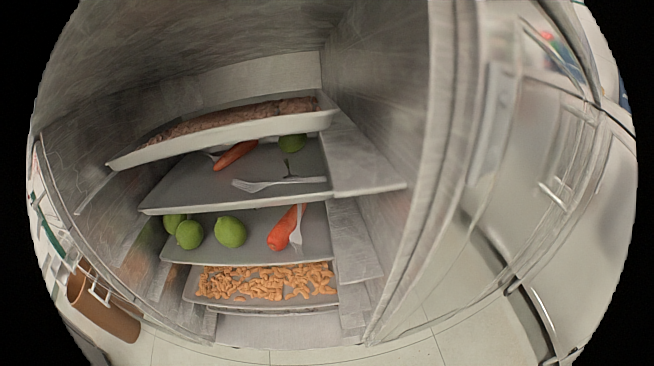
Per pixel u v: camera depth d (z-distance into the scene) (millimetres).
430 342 430
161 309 216
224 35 181
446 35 57
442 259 115
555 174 104
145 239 246
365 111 174
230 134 182
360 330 349
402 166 114
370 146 160
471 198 84
